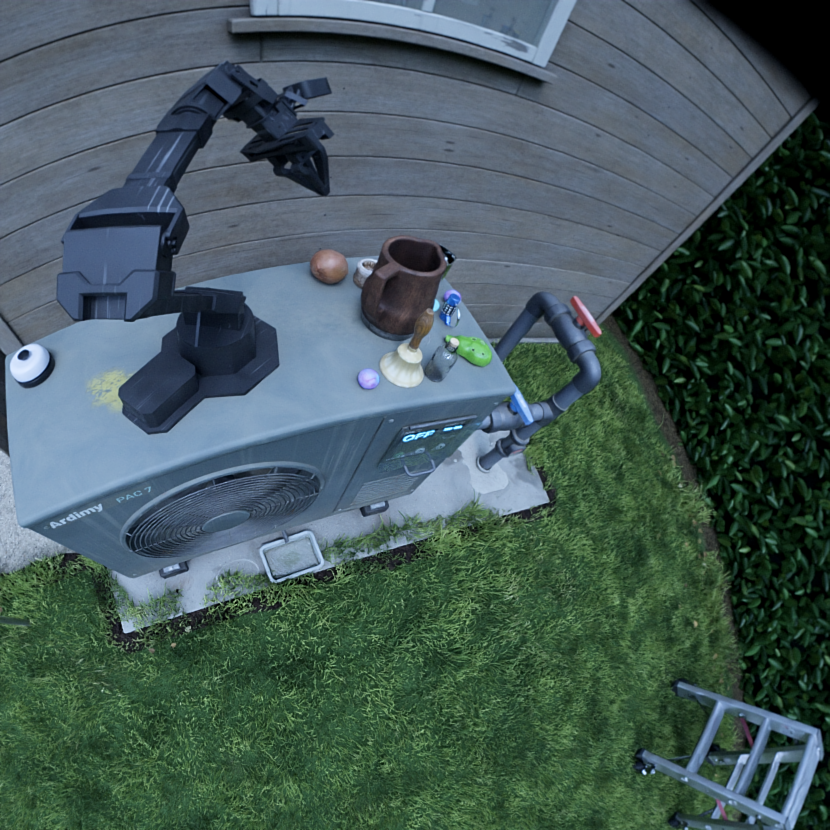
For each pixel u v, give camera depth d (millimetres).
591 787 1256
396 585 1333
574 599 1341
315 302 630
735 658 1233
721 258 641
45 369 595
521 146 441
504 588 1339
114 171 454
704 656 1312
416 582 1335
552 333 1372
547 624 1332
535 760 1292
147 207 211
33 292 682
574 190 546
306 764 1285
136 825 1258
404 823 1271
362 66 288
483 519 1310
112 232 212
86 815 1256
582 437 1389
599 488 1374
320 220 721
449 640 1322
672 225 550
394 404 615
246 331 532
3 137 282
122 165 446
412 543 1335
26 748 1271
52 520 635
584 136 350
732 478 1155
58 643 1282
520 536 1355
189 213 623
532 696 1271
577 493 1377
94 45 176
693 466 1418
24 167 364
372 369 618
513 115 354
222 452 613
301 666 1309
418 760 1289
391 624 1323
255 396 610
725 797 805
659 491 1355
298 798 1275
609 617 1307
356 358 620
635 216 574
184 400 590
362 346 622
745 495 1112
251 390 611
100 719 1285
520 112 340
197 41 215
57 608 1311
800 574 872
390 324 572
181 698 1295
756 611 1183
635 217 579
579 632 1321
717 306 800
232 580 1289
